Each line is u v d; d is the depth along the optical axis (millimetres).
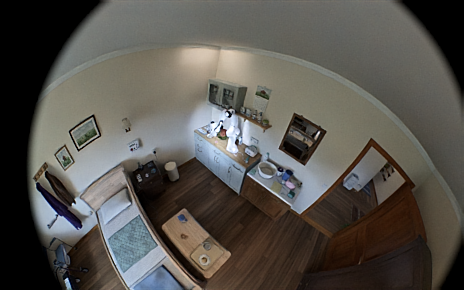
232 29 554
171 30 458
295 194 1963
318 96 1302
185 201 2221
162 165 2230
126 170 1514
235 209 2385
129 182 1416
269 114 1857
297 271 1714
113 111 905
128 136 1308
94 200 928
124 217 1198
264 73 1531
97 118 722
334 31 220
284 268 1739
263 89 1677
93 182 942
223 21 400
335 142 1456
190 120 2237
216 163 2483
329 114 1334
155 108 1482
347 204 3126
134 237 1093
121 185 1398
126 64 686
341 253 1573
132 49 601
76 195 624
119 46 360
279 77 1452
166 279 893
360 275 666
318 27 248
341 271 968
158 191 1987
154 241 1186
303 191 2183
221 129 2347
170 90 1508
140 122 1384
